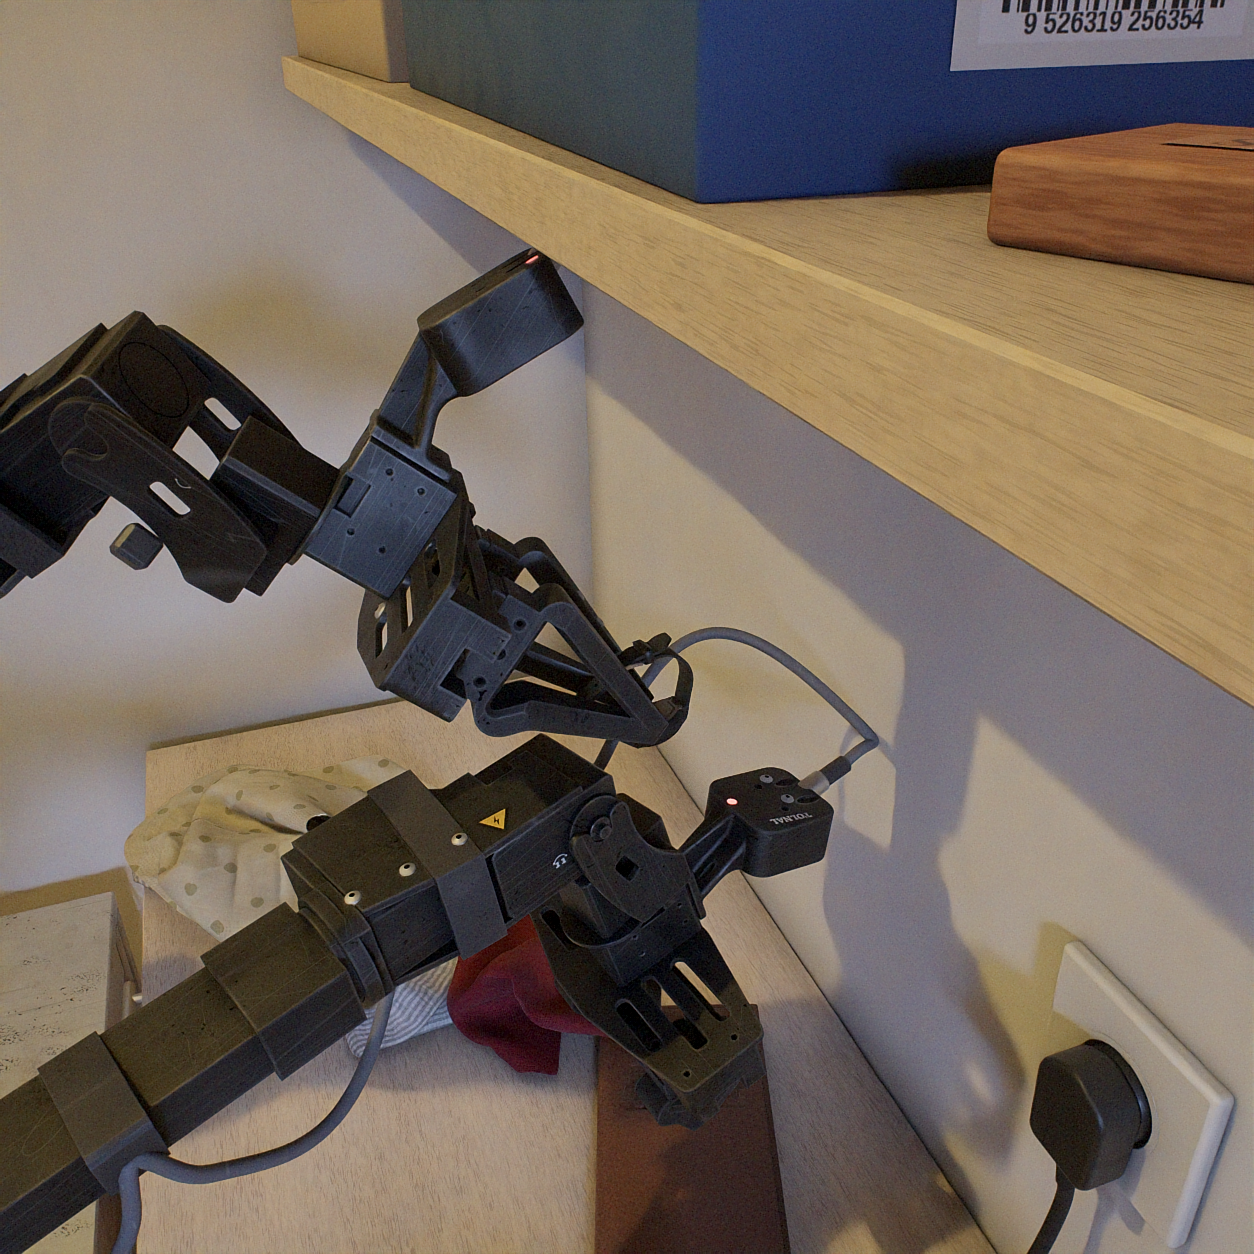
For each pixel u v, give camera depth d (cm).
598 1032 65.8
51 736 94.3
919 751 55.2
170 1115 36.0
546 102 26.3
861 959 65.4
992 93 19.2
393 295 87.8
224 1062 36.7
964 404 11.6
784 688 68.9
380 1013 45.6
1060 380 10.2
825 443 58.6
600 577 102.6
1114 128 20.2
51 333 81.0
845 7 17.8
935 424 12.2
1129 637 40.1
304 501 37.2
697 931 51.8
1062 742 44.7
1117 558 9.9
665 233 18.3
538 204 24.8
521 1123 63.2
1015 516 11.2
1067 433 10.2
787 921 75.0
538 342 36.1
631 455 88.3
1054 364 10.4
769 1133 60.4
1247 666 8.8
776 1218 56.1
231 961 39.4
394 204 84.9
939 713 52.8
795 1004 70.4
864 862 62.9
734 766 79.2
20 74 73.7
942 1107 59.4
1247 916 37.3
